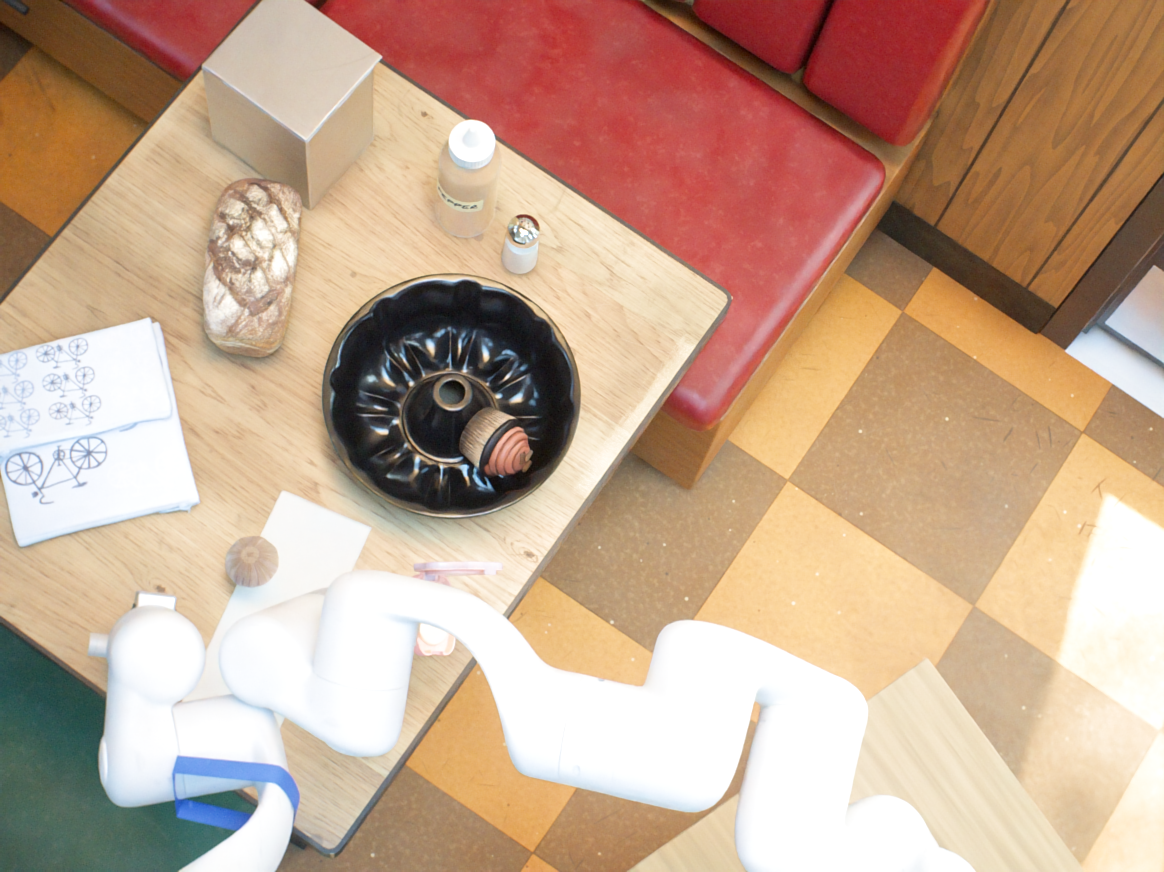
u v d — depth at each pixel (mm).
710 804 1681
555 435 2195
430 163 2325
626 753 1663
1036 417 3154
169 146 2287
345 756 2114
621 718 1671
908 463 3102
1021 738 2998
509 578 2195
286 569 2163
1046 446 3142
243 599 2145
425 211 2307
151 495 2153
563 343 2197
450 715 2891
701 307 2319
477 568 1973
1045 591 3071
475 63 2691
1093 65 2577
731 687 1687
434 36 2694
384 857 2819
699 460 2824
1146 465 3156
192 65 2638
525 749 1676
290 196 2200
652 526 3016
